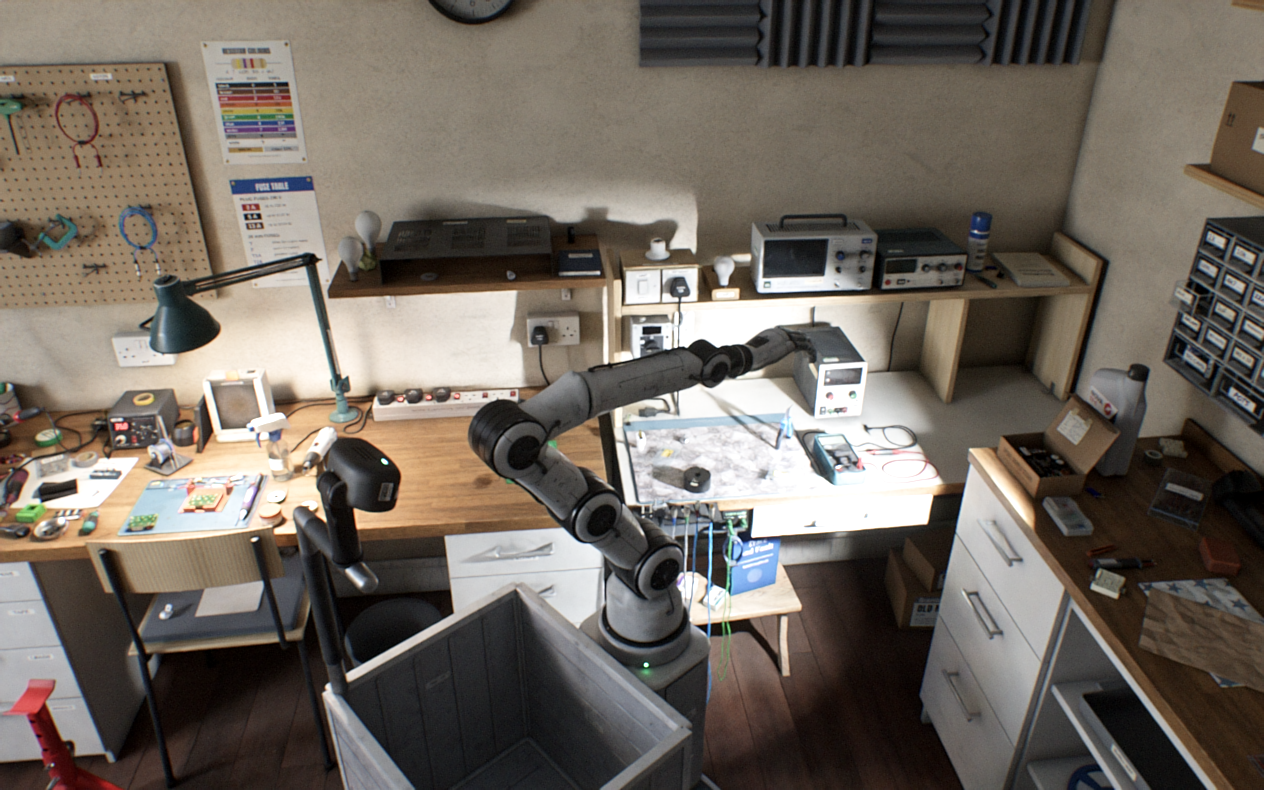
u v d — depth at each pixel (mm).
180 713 2561
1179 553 1788
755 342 1828
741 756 2444
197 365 2560
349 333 2566
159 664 2721
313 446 2304
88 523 2082
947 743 2331
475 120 2328
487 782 2139
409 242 2264
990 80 2425
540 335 2563
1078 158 2557
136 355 2482
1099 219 2476
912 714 2566
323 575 1628
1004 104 2461
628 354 2696
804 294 2399
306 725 2529
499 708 2145
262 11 2151
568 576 2259
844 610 2935
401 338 2591
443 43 2231
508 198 2434
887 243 2446
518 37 2244
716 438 2448
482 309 2577
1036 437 2084
